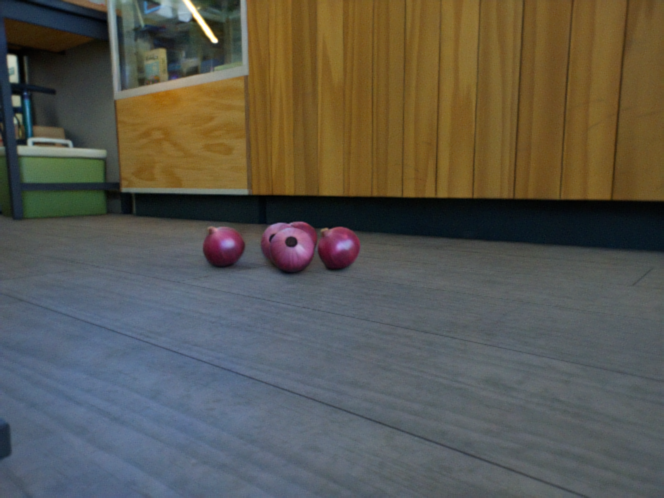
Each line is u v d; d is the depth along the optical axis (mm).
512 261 900
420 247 1094
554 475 252
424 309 571
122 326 513
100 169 2235
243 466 261
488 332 484
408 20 1228
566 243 1114
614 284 701
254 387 359
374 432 294
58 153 2097
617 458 268
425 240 1220
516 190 1109
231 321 527
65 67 2559
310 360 411
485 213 1220
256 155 1606
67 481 251
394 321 523
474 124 1154
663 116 934
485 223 1222
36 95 2794
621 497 236
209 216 1866
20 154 1993
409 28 1229
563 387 357
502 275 770
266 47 1529
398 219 1373
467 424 303
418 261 907
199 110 1758
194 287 698
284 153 1529
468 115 1159
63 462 267
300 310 570
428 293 651
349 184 1389
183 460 267
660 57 929
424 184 1246
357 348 440
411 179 1268
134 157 2045
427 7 1195
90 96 2441
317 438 288
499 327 500
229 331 492
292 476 251
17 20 1941
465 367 394
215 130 1717
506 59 1094
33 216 2050
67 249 1102
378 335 476
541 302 601
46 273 815
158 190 1965
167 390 356
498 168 1129
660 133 939
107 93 2344
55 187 2046
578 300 610
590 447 278
